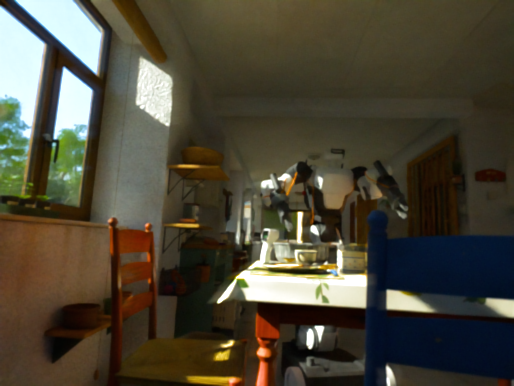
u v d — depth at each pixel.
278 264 1.083
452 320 0.470
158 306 2.055
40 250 1.353
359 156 5.440
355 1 2.005
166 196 2.129
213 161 2.212
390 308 0.832
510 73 2.725
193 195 3.645
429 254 0.477
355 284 0.850
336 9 2.081
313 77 2.944
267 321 0.900
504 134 3.287
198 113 3.457
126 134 2.166
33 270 1.318
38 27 1.613
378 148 4.964
